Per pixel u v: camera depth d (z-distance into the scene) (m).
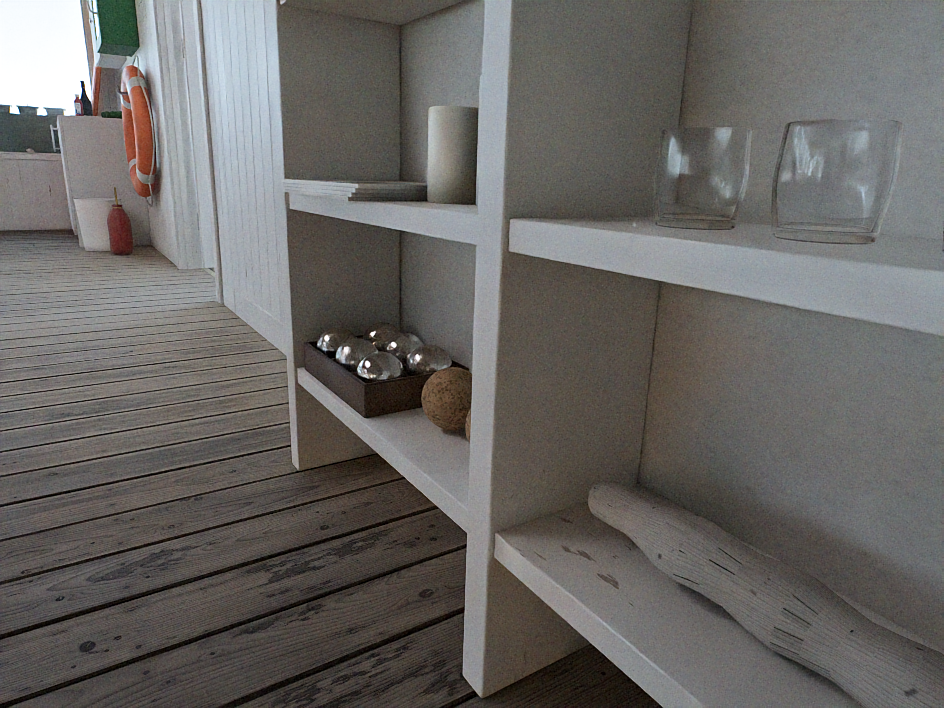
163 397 1.483
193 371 1.681
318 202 0.896
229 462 1.167
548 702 0.655
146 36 3.379
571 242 0.461
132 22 3.588
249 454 1.206
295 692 0.658
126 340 1.955
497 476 0.587
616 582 0.533
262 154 1.810
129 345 1.902
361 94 1.031
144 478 1.098
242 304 2.224
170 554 0.884
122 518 0.970
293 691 0.659
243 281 2.196
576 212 0.561
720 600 0.473
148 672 0.678
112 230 3.694
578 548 0.580
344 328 1.047
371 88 1.037
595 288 0.597
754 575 0.458
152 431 1.291
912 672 0.374
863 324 0.488
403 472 0.763
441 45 0.944
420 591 0.822
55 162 4.997
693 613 0.498
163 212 3.654
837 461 0.518
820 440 0.528
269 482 1.096
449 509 0.674
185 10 3.015
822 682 0.432
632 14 0.541
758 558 0.477
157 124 3.432
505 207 0.518
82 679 0.670
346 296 1.104
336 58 0.995
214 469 1.139
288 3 0.921
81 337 1.973
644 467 0.701
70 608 0.771
